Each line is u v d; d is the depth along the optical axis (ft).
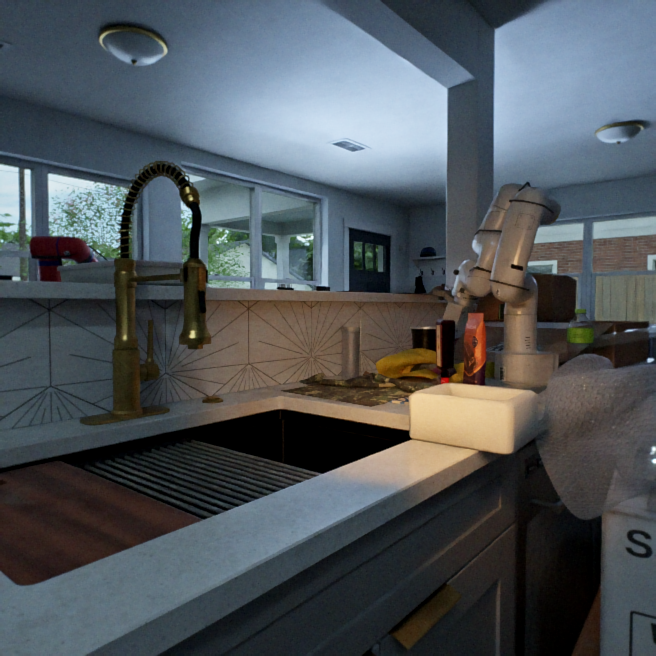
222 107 11.464
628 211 17.922
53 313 3.133
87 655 1.060
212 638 1.422
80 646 1.072
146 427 3.168
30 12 7.753
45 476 2.499
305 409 3.890
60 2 7.498
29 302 3.030
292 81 10.141
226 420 3.660
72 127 11.896
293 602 1.670
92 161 12.267
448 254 8.159
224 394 4.133
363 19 6.147
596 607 3.474
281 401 4.037
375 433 3.503
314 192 18.365
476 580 2.774
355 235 20.277
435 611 2.299
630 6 7.610
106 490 2.308
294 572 1.534
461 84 7.950
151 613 1.187
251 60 9.273
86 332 3.289
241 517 1.726
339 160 15.643
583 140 13.772
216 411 3.576
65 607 1.211
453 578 2.564
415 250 23.211
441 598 2.387
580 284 19.255
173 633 1.217
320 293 4.854
